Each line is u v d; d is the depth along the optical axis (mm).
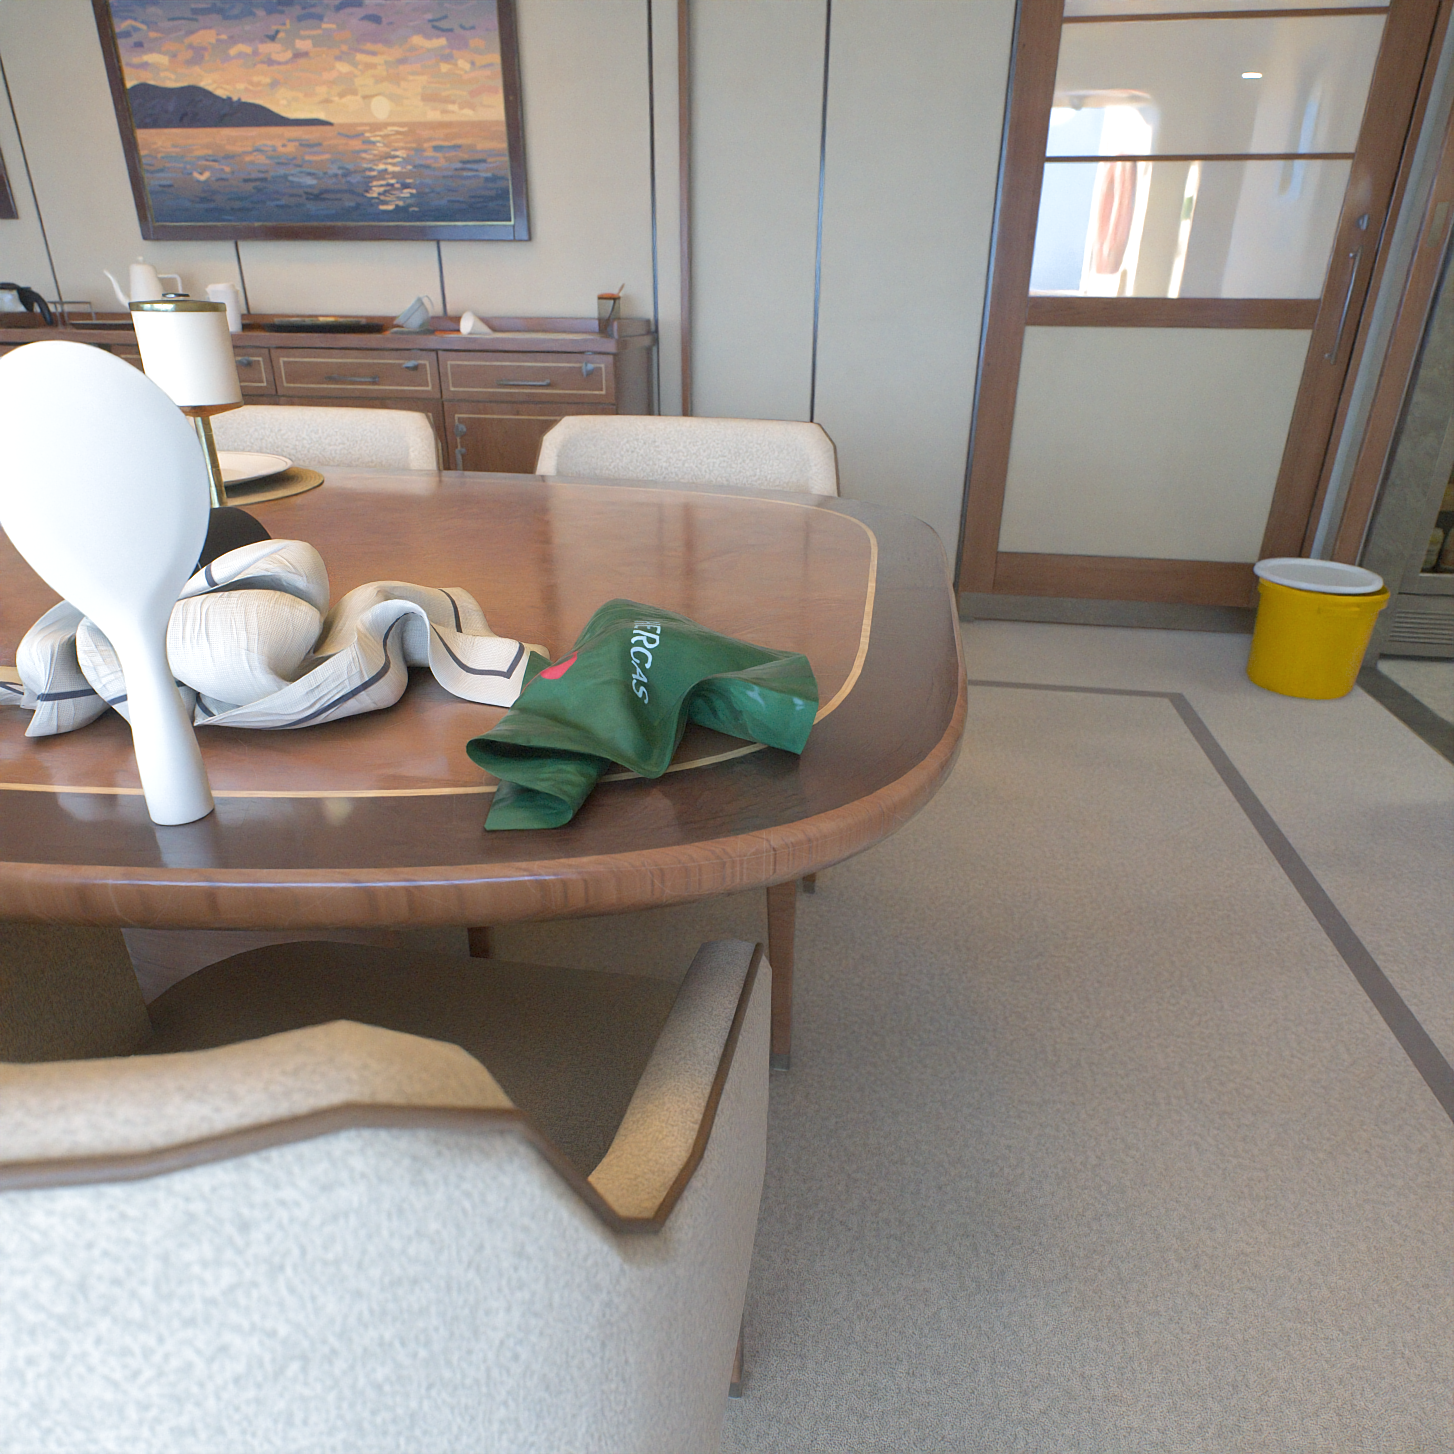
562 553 944
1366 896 1751
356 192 3039
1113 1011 1460
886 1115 1269
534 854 431
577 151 2909
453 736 547
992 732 2407
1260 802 2080
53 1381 218
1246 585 3055
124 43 2973
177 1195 203
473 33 2811
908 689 620
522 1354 275
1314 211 2645
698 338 3068
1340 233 2643
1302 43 2504
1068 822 1992
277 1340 226
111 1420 228
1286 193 2639
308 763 513
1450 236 2443
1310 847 1908
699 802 477
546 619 749
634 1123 422
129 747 530
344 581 844
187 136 3052
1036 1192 1161
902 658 674
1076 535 3085
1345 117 2912
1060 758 2273
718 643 599
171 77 2990
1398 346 2554
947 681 633
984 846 1901
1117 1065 1356
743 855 444
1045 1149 1220
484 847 436
